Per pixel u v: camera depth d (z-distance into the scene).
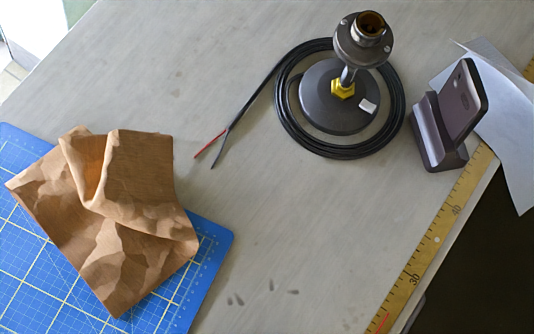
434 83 0.986
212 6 0.997
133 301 0.840
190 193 0.899
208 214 0.892
